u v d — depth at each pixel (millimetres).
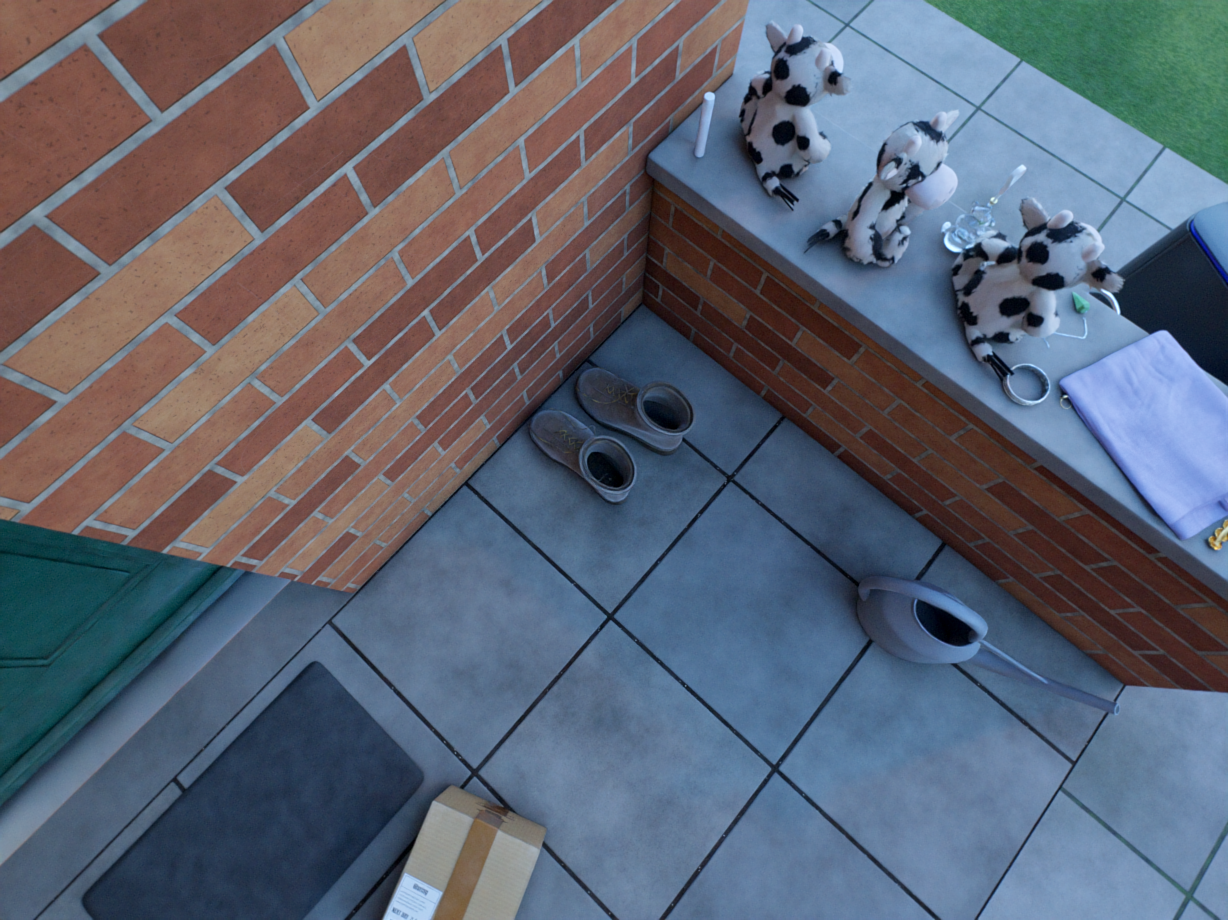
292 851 1352
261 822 1369
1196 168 1831
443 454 1366
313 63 567
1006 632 1478
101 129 475
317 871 1341
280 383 814
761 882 1339
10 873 1346
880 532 1543
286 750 1407
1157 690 1443
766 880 1340
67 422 615
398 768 1394
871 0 2007
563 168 989
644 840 1361
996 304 984
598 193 1129
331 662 1461
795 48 947
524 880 1211
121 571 1210
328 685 1444
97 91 457
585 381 1571
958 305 1081
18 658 1156
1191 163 1836
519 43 743
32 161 455
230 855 1352
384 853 1355
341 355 872
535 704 1438
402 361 1000
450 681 1450
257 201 615
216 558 964
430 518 1556
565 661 1462
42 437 606
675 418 1504
